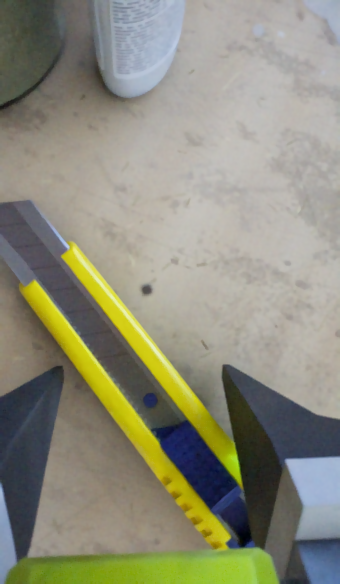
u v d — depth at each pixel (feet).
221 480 0.393
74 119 0.506
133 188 0.502
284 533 0.256
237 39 0.544
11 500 0.271
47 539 0.441
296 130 0.536
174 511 0.459
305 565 0.225
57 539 0.442
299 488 0.237
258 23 0.551
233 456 0.402
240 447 0.376
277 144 0.530
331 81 0.551
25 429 0.306
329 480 0.243
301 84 0.545
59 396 0.430
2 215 0.447
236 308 0.497
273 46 0.549
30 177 0.491
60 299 0.434
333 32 0.561
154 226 0.499
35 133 0.498
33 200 0.488
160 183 0.507
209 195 0.512
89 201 0.495
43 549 0.440
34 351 0.466
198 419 0.406
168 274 0.493
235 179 0.518
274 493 0.277
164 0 0.369
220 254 0.503
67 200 0.492
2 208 0.449
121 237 0.493
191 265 0.498
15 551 0.281
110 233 0.492
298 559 0.234
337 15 0.565
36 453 0.337
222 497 0.388
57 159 0.497
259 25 0.551
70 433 0.458
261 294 0.502
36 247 0.443
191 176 0.512
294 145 0.532
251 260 0.506
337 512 0.231
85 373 0.411
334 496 0.232
